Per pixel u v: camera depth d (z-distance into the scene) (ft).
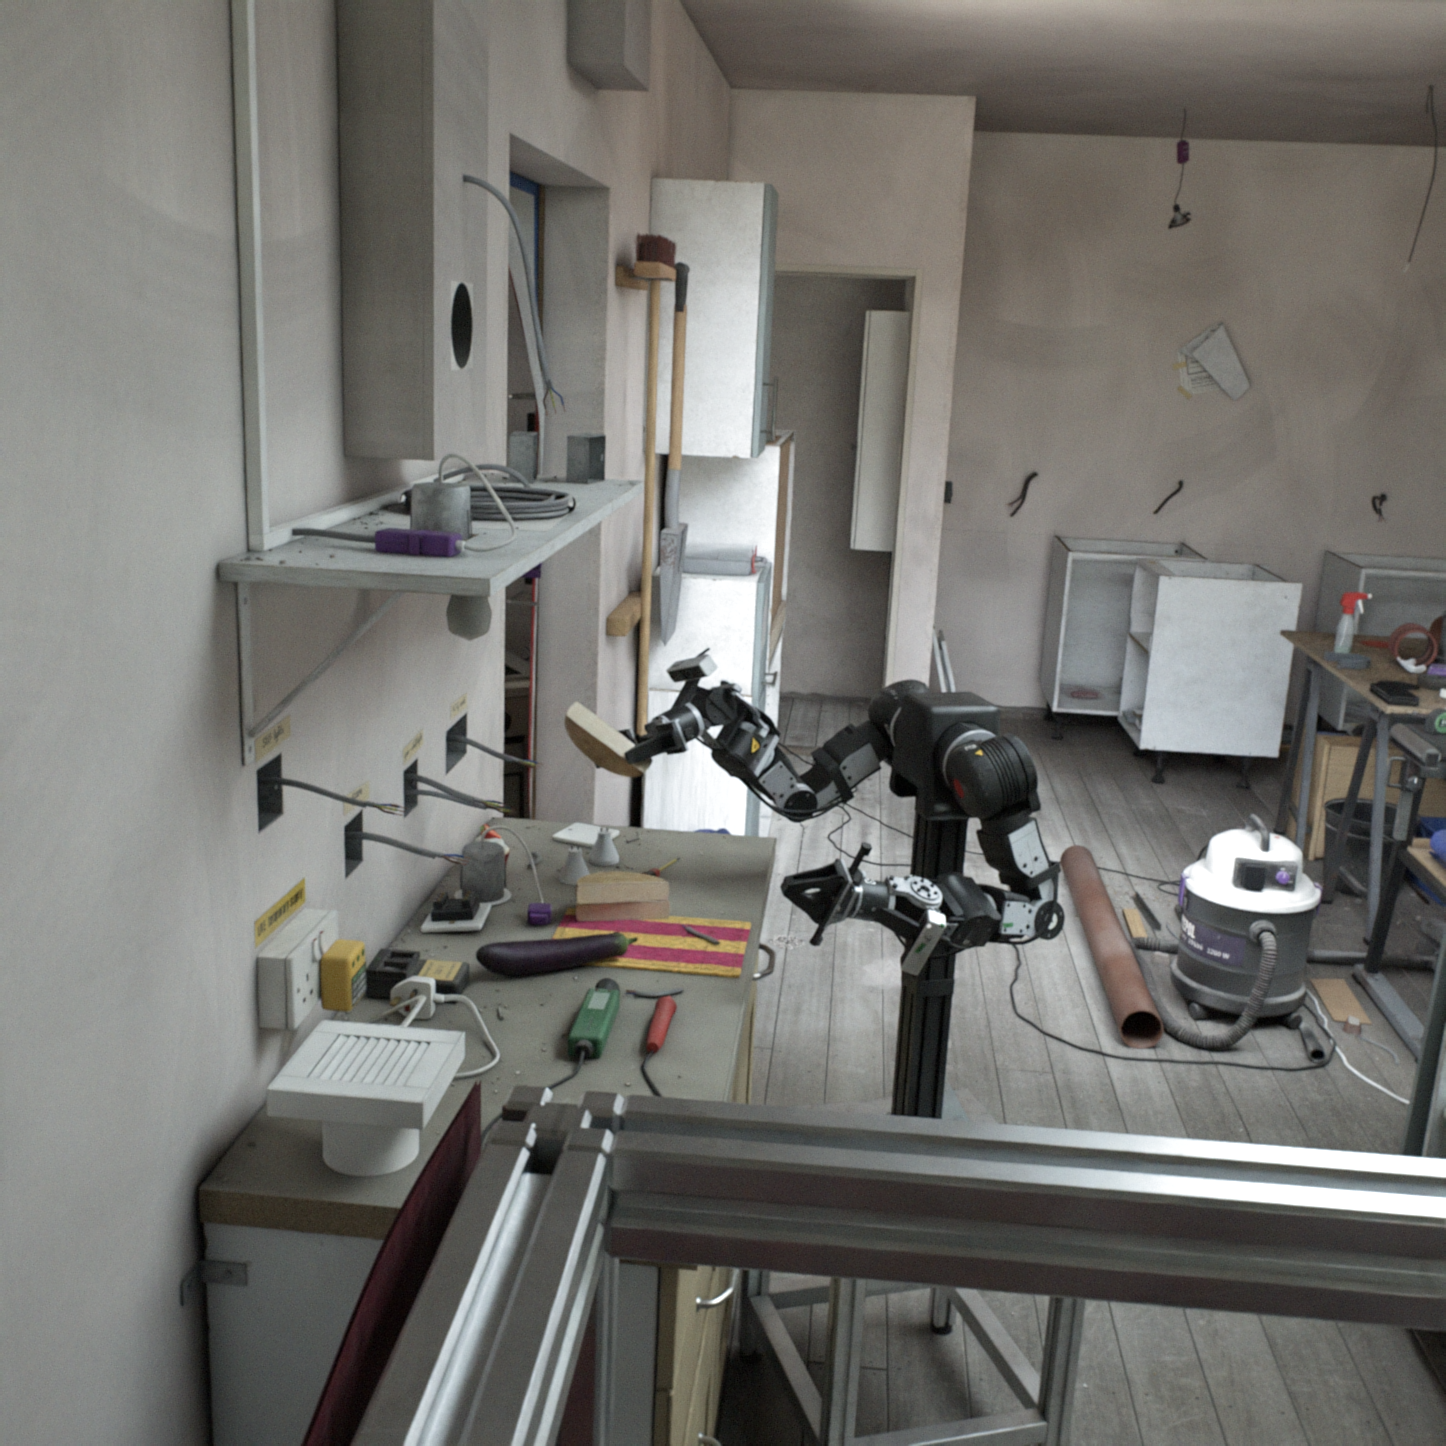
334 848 6.183
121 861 4.354
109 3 3.967
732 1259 1.222
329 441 5.809
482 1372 0.981
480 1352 1.000
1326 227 22.374
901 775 7.732
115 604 4.217
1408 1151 9.283
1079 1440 8.349
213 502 4.808
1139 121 20.787
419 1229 1.163
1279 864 13.155
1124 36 15.092
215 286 4.717
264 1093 5.591
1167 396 23.170
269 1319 5.121
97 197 3.973
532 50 8.651
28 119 3.630
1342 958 14.918
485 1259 1.067
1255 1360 9.079
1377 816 15.458
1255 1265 1.201
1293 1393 8.804
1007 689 24.505
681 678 7.463
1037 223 22.756
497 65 7.907
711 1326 6.809
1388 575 23.264
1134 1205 1.181
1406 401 22.848
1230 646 20.337
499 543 5.212
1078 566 23.733
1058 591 22.884
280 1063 5.734
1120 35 15.052
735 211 13.364
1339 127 20.507
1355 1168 1.231
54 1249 4.120
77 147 3.858
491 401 8.256
